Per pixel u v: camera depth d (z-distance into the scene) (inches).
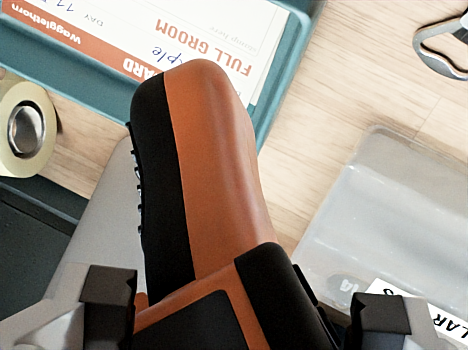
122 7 18.52
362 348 7.20
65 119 22.55
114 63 19.80
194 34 18.30
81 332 7.17
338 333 24.59
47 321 6.77
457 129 18.01
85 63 20.22
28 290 23.15
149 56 19.23
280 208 21.83
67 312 6.93
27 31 20.32
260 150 19.36
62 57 20.19
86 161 23.46
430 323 7.29
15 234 23.91
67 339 7.03
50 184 24.98
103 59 19.84
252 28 17.61
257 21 17.43
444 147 18.48
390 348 7.18
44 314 6.86
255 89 18.86
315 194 20.99
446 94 17.50
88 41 19.62
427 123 18.20
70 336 7.06
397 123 18.50
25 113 22.00
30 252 23.73
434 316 20.01
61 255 23.89
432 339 7.08
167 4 18.00
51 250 23.90
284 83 16.98
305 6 15.75
